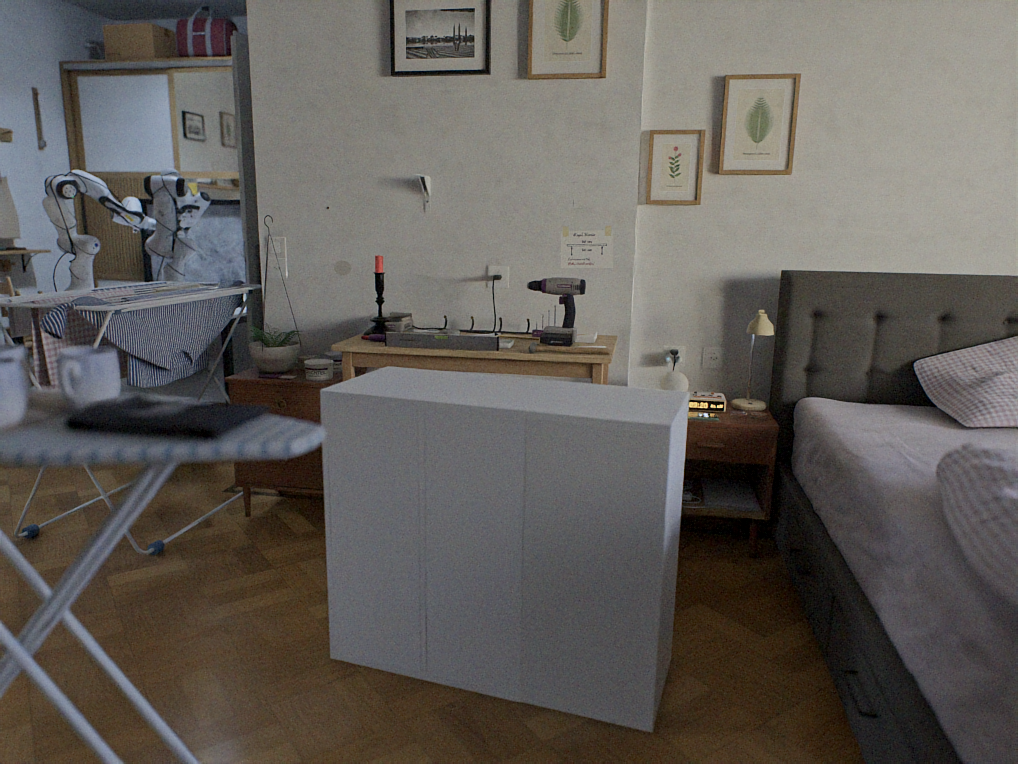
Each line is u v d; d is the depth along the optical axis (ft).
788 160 9.266
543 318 10.082
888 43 8.875
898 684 4.855
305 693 6.402
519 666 6.250
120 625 7.427
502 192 9.837
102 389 3.992
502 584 6.152
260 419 3.914
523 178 9.752
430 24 9.501
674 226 9.738
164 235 13.103
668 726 6.051
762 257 9.621
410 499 6.292
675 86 9.392
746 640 7.333
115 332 8.627
